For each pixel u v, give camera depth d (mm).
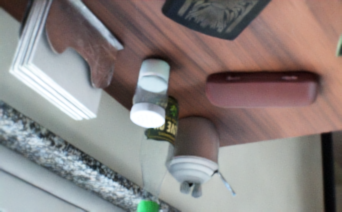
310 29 532
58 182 720
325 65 590
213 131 743
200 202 1030
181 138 727
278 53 580
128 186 753
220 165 1154
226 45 578
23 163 665
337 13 503
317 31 533
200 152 710
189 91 686
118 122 817
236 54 592
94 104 548
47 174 702
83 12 541
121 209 845
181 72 643
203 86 669
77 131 720
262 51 580
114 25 568
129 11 542
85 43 536
